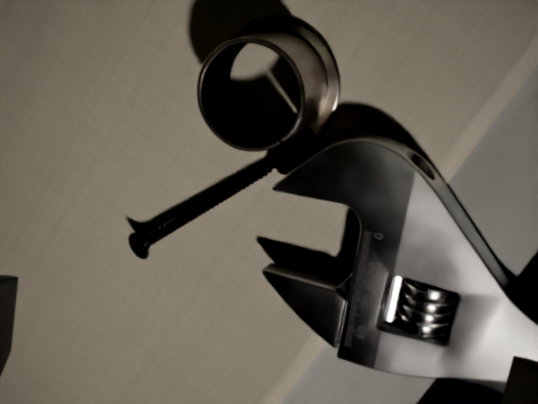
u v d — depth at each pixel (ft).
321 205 0.927
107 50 0.961
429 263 0.864
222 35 0.921
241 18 0.911
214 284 0.982
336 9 0.881
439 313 0.875
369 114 0.893
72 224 1.018
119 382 1.044
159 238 0.972
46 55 0.983
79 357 1.053
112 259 1.013
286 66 0.908
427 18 0.857
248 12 0.908
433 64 0.864
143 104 0.962
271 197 0.942
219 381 1.004
